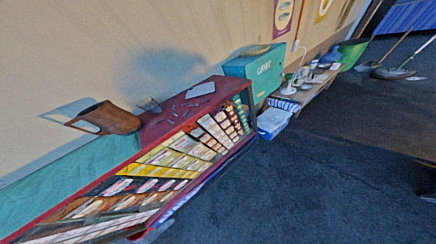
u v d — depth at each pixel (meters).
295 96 1.264
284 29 0.936
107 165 0.355
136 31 0.425
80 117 0.340
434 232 0.657
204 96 0.541
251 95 0.629
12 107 0.354
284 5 0.791
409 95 1.331
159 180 0.592
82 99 0.440
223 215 0.992
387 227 0.714
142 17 0.414
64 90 0.399
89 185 0.332
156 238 1.006
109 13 0.366
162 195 0.704
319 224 0.801
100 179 0.343
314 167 1.065
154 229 1.061
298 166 1.110
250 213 0.951
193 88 0.636
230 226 0.926
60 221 0.567
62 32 0.334
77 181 0.345
